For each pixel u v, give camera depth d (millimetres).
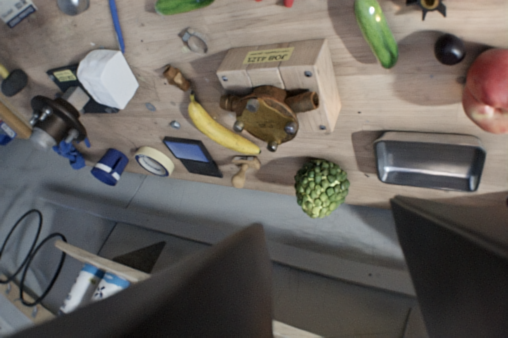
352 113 512
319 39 424
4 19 636
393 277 608
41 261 1032
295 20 418
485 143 454
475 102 336
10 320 931
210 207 902
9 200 1346
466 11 319
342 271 649
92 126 917
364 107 493
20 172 1447
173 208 952
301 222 772
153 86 652
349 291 644
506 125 325
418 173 560
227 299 58
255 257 76
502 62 298
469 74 334
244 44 481
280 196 837
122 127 852
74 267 960
